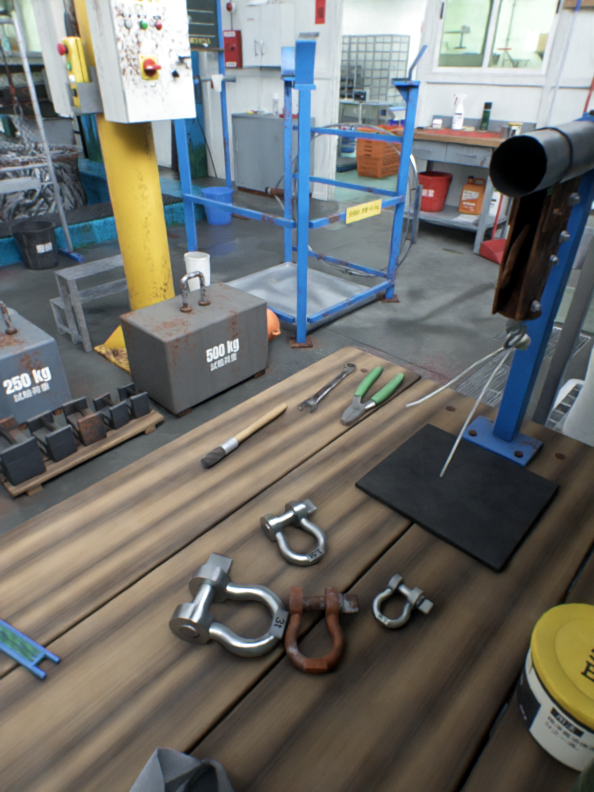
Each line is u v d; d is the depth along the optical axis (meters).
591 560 0.576
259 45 5.114
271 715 0.437
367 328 2.923
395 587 0.526
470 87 4.135
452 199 4.615
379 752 0.414
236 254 4.021
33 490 1.788
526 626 0.508
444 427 0.783
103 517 0.625
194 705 0.444
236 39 5.445
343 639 0.482
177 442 0.748
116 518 0.624
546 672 0.384
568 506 0.645
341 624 0.508
